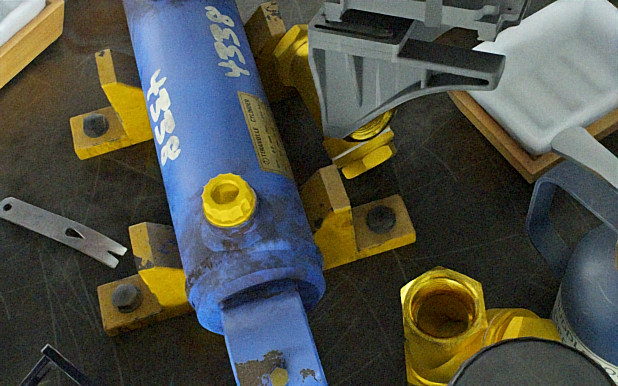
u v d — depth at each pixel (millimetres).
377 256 523
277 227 430
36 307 533
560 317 439
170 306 503
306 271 427
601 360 416
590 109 502
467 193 539
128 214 561
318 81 458
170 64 492
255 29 556
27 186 583
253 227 418
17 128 611
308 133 578
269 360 389
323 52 453
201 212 418
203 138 459
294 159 568
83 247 541
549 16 547
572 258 423
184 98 476
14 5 636
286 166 470
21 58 623
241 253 418
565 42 562
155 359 505
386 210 517
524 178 540
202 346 505
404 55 419
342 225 481
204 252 428
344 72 459
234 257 418
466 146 558
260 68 561
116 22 654
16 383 507
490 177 543
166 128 477
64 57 642
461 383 274
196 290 432
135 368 503
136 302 511
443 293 431
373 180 552
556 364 272
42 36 627
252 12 644
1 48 603
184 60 490
